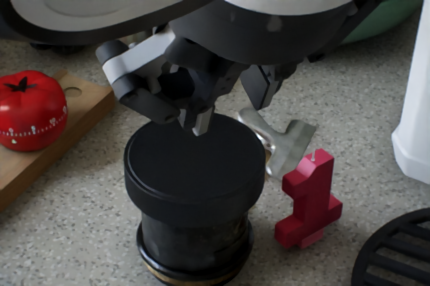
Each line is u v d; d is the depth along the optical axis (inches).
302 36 13.54
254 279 26.80
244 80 19.50
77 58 34.96
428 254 26.70
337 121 32.31
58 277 26.78
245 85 19.57
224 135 25.61
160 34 15.27
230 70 15.55
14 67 34.47
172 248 25.39
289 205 29.12
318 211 27.04
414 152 29.19
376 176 30.19
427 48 26.98
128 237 28.00
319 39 14.00
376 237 27.15
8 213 28.72
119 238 27.96
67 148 30.88
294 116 32.49
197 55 15.24
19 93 28.88
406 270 26.23
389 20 33.04
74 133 30.95
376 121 32.33
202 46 15.00
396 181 30.02
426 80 27.49
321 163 25.79
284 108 32.83
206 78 16.71
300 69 34.61
